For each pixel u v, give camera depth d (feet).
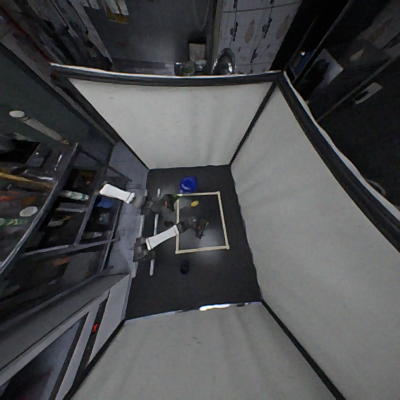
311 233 1.284
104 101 1.754
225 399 1.273
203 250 2.675
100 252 4.384
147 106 1.808
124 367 1.631
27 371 2.849
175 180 3.450
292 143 1.415
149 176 3.488
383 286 0.900
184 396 1.319
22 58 4.255
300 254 1.415
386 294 0.899
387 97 3.018
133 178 6.465
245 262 2.598
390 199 2.949
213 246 2.715
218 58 4.066
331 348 1.290
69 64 5.005
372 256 0.916
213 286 2.410
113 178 5.701
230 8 3.405
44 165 3.240
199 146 2.781
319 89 3.313
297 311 1.598
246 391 1.324
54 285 4.339
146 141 2.499
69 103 5.167
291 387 1.349
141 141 2.508
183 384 1.386
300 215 1.391
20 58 4.216
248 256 2.648
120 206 5.778
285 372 1.437
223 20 3.528
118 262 4.803
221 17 3.483
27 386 2.710
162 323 2.075
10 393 2.777
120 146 7.407
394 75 2.985
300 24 3.740
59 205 3.511
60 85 4.772
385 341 0.971
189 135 2.388
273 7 3.502
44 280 4.111
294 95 1.360
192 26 4.643
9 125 3.800
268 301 2.217
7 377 2.032
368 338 1.034
